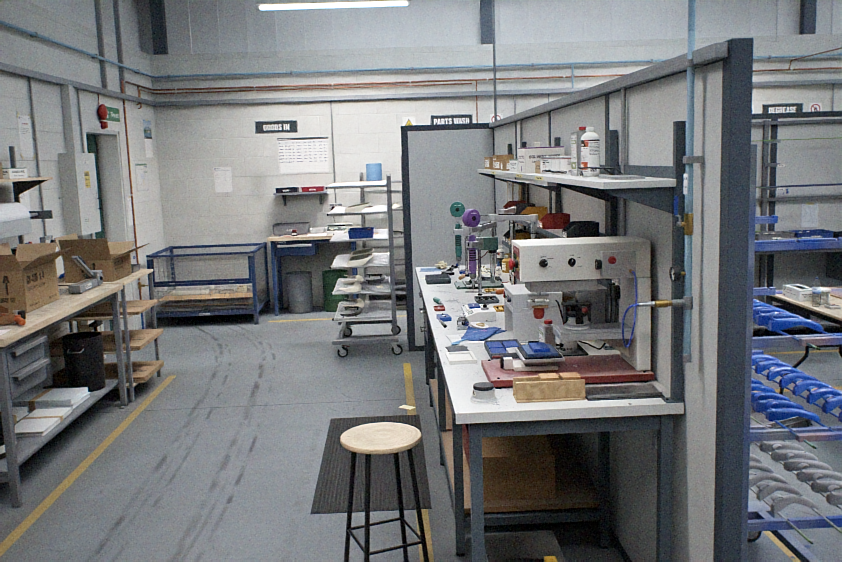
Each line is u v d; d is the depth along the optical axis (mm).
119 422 5572
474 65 9445
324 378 6518
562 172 3493
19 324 4416
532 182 3872
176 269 9700
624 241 2857
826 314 4752
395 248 9761
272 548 3666
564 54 9507
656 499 2981
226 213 9627
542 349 2948
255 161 9553
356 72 9449
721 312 2317
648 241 2857
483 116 9575
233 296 8927
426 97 9519
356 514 3988
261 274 9746
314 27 9475
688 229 2436
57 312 4750
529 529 3763
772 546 3522
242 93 9436
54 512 4138
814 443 4719
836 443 4706
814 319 7126
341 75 9448
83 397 5398
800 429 2558
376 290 7144
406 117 9541
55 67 6642
